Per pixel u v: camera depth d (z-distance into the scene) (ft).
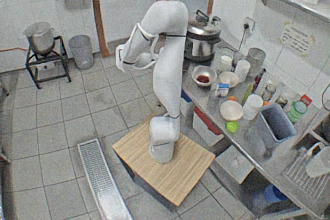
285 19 3.426
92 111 4.815
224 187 3.090
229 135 2.422
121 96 5.640
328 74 2.684
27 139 3.150
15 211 1.223
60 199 2.062
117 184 2.897
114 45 7.416
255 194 2.550
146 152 2.118
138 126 2.528
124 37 7.628
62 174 2.685
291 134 2.029
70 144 3.561
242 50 4.560
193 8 10.207
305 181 1.511
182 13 1.665
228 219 2.270
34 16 5.390
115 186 2.831
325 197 1.186
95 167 3.284
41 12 5.527
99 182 2.921
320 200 1.143
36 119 3.870
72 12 6.316
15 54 5.218
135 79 6.501
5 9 4.584
